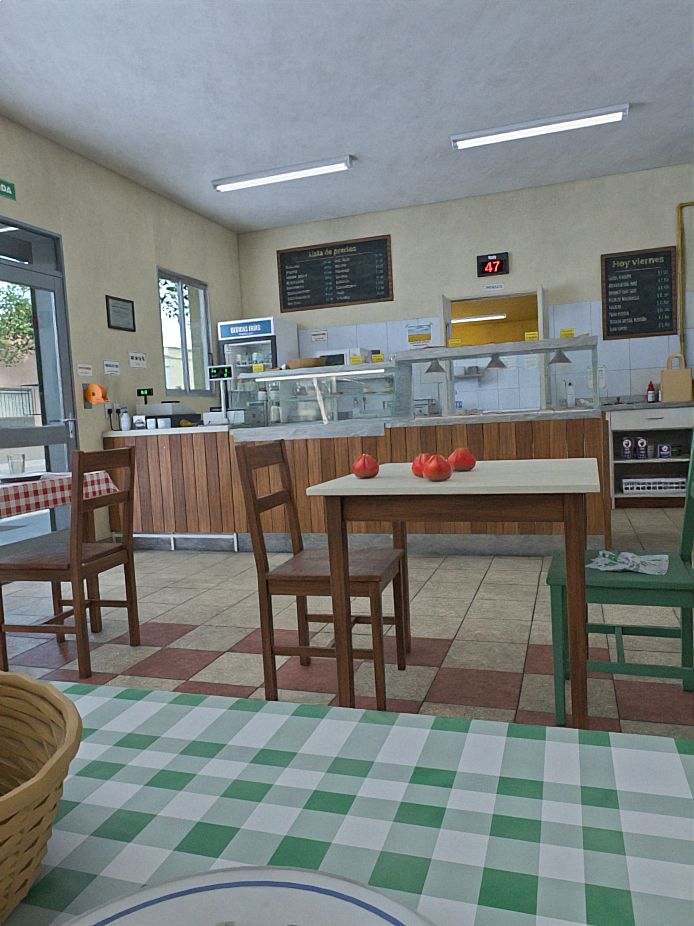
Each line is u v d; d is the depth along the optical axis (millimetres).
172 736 447
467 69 4029
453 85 4220
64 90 4014
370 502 1929
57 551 2782
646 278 6047
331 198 6301
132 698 512
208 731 451
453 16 3475
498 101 4477
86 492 2977
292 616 3196
